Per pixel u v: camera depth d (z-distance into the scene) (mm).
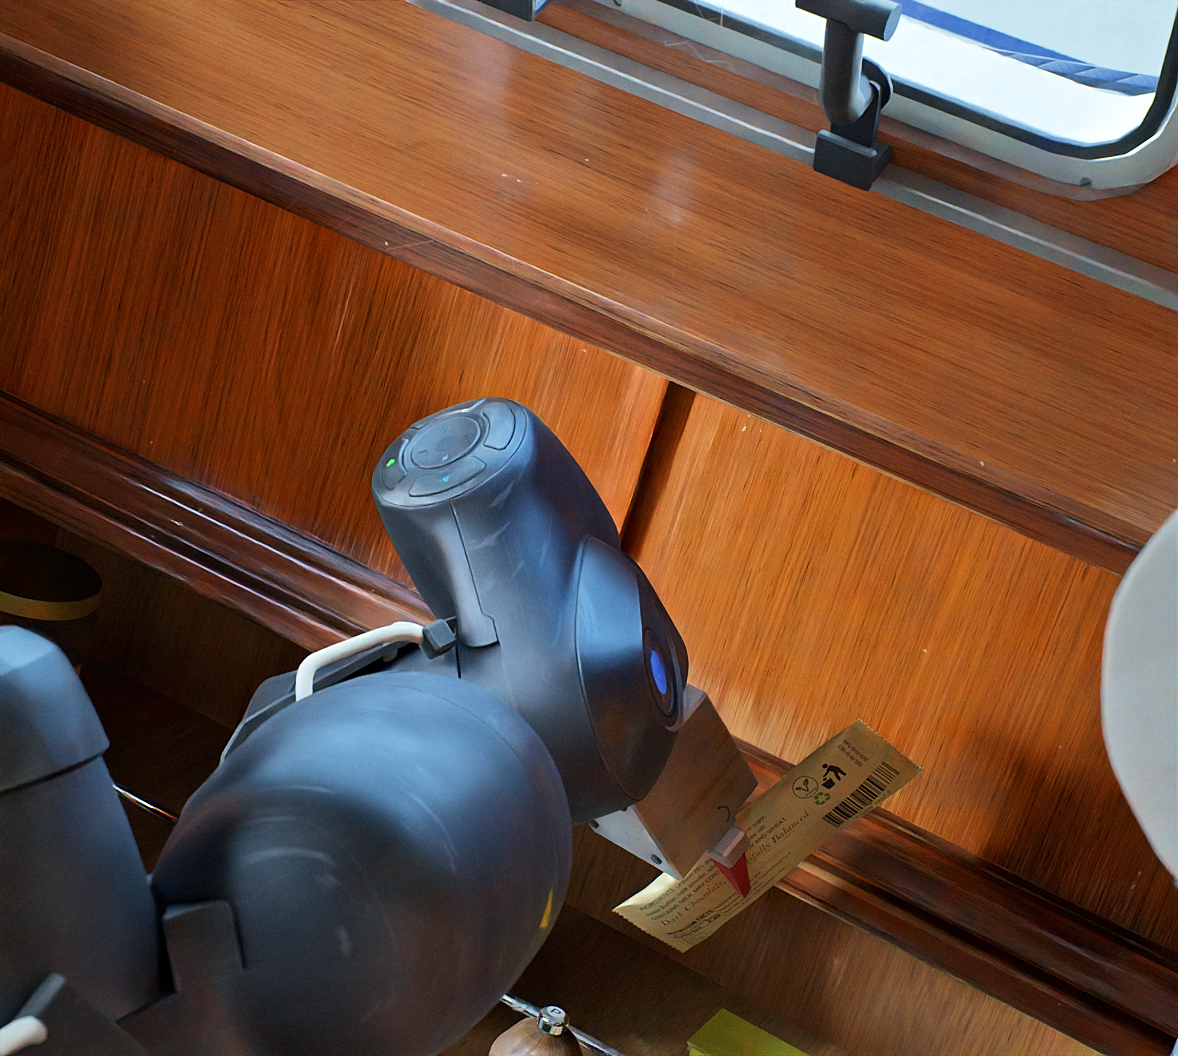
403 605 1404
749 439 1337
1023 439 1142
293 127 1266
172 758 1774
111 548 1474
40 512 1489
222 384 1454
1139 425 1101
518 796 757
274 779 699
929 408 1160
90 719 674
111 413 1490
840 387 1182
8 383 1516
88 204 1467
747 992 1707
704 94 1101
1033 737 1305
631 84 1109
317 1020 682
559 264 1229
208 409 1462
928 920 1312
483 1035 1571
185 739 1805
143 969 665
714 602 1365
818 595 1339
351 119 1239
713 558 1360
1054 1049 1623
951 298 1109
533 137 1180
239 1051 684
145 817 1690
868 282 1129
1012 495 1241
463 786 728
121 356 1479
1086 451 1127
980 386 1135
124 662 1868
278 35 1228
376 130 1235
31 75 1429
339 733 727
